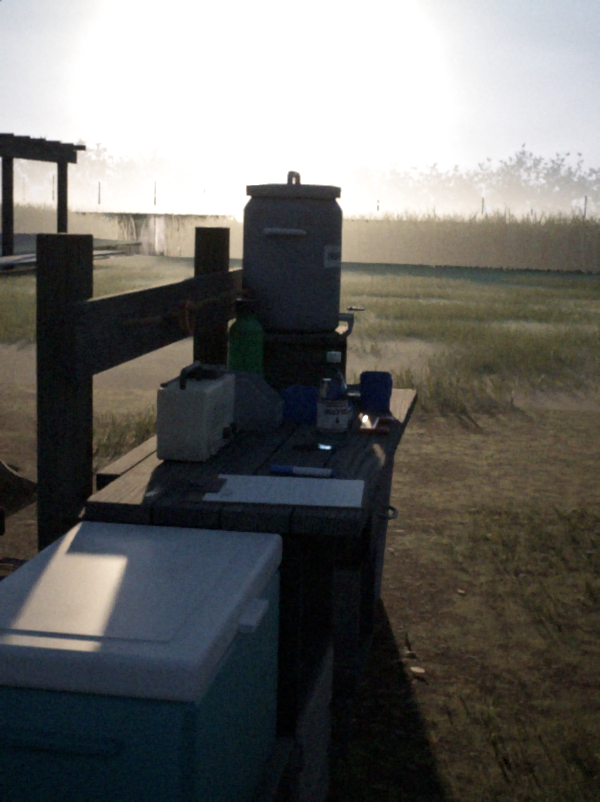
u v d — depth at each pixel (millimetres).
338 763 2916
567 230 29235
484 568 4563
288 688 2210
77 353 2224
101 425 7332
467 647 3724
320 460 2607
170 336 2868
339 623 3286
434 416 7970
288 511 2161
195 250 3507
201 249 3503
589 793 2788
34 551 4629
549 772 2892
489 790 2794
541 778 2860
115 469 2465
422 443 7028
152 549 2002
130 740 1537
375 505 3333
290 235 3355
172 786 1537
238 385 2918
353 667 3297
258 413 2922
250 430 2930
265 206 3369
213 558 1960
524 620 3985
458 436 7277
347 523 2130
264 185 3367
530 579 4438
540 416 8078
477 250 30723
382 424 3067
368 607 3767
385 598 4180
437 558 4681
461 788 2801
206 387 2563
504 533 5072
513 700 3322
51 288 2295
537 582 4403
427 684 3423
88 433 2380
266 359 3394
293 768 2230
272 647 2076
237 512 2152
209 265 3506
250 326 3196
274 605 2076
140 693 1526
